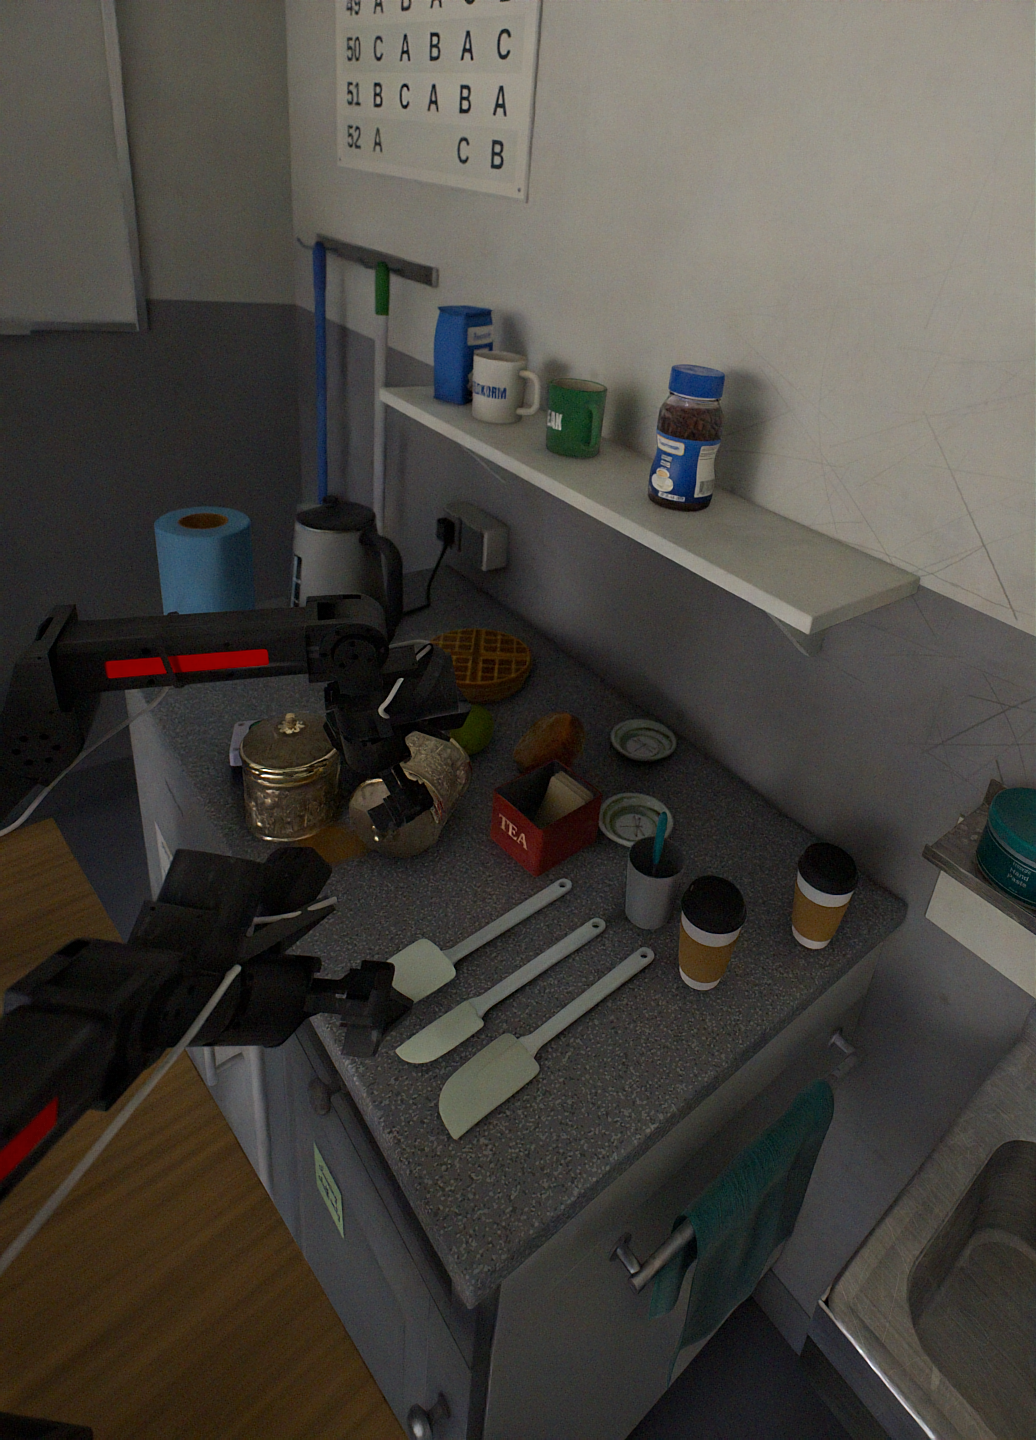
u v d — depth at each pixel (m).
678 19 1.015
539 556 1.443
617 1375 0.940
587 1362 0.854
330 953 0.816
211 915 0.514
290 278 2.015
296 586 1.274
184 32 1.701
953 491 0.856
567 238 1.241
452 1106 0.690
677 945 0.883
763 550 0.904
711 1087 0.760
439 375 1.295
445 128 1.418
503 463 1.105
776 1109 0.977
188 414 1.972
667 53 1.037
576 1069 0.741
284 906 0.590
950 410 0.843
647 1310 0.926
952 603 0.878
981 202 0.785
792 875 1.003
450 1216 0.622
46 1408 0.538
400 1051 0.726
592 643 1.372
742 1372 1.259
